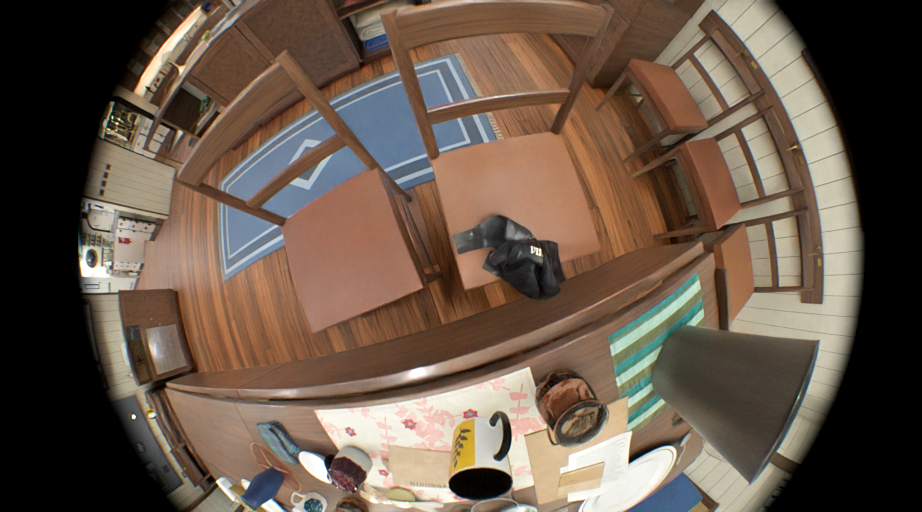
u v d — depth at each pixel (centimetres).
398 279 58.3
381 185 60.1
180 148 117.4
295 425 29.7
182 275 105.0
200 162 21.9
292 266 58.5
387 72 114.6
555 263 57.8
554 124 57.8
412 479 27.1
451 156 60.6
